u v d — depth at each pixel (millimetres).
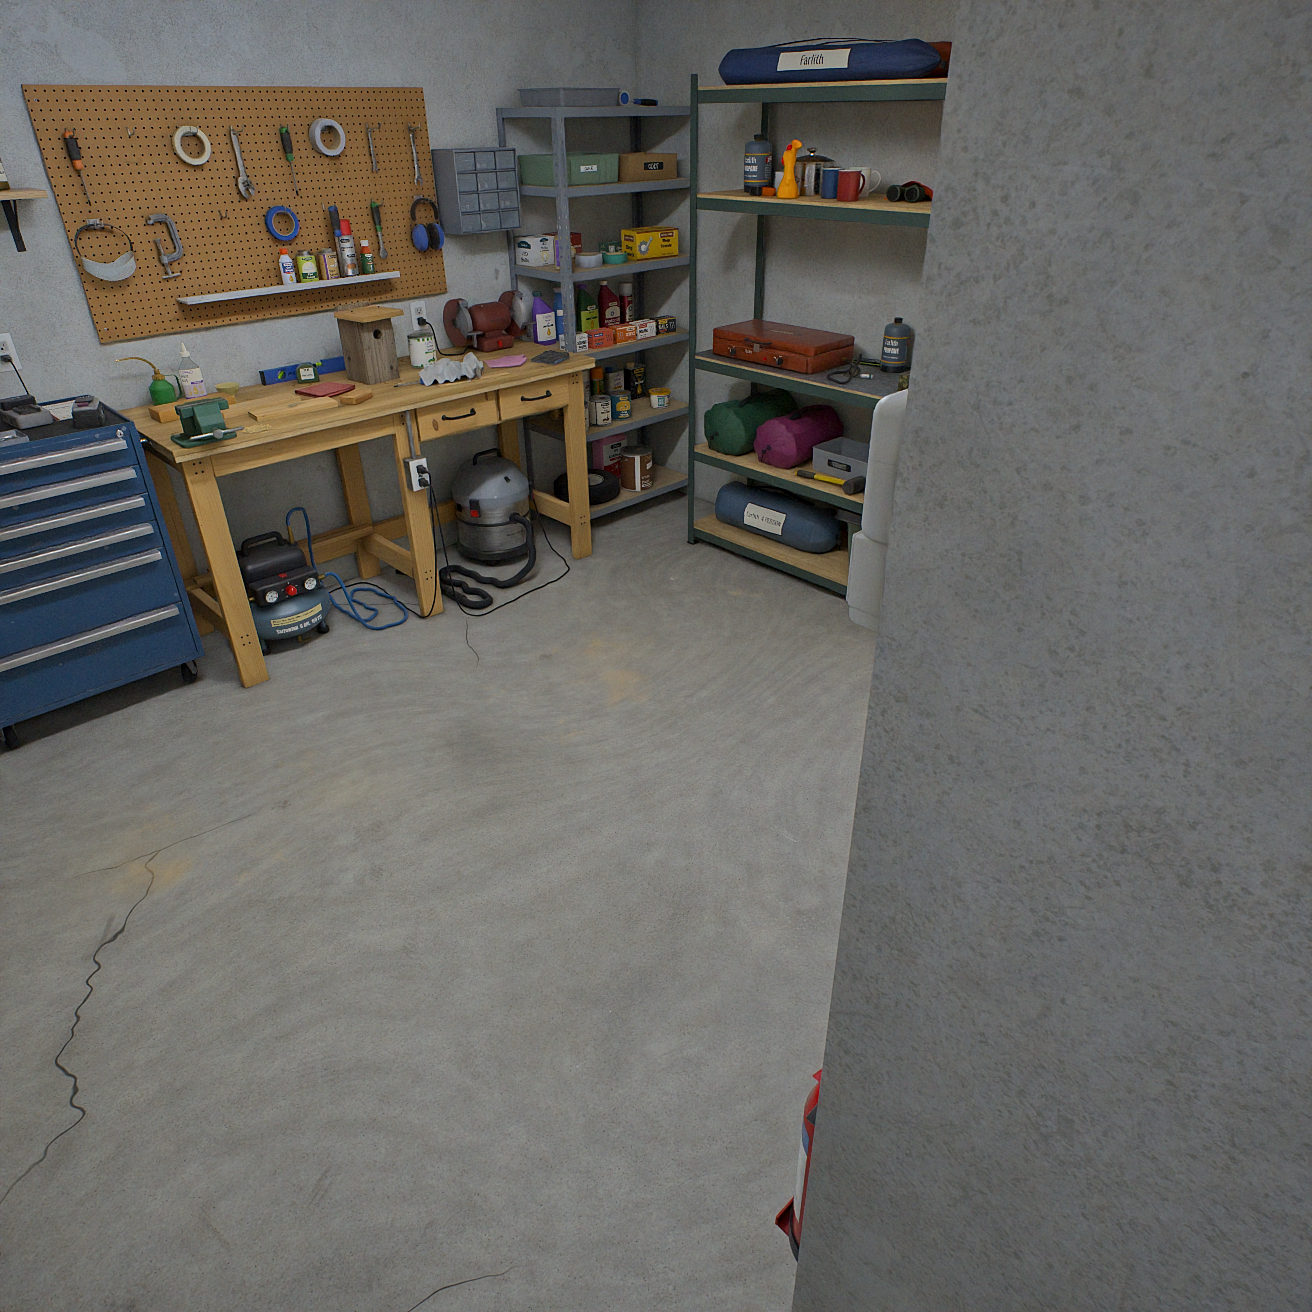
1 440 2695
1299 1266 473
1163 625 405
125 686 3334
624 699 3227
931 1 3158
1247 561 371
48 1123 1888
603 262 4092
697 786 2808
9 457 2652
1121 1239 557
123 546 2952
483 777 2857
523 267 4010
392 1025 2083
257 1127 1876
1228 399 355
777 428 3818
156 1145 1845
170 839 2626
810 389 3554
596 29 3960
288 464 3707
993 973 554
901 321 3561
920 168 3394
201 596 3445
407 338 3868
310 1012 2115
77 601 2916
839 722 3093
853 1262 798
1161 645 409
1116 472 396
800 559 3979
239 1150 1835
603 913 2367
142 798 2785
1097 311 378
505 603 3855
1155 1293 553
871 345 3810
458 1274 1635
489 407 3588
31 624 2848
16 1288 1623
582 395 3904
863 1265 787
